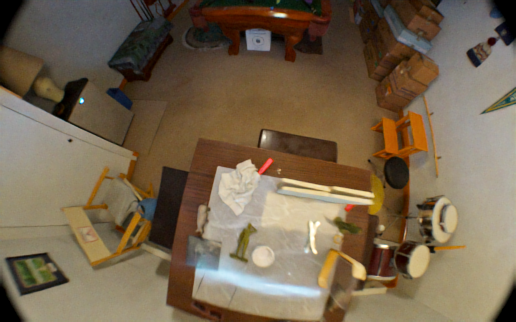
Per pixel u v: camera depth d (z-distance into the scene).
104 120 1.282
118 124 1.490
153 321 0.490
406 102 1.412
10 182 0.345
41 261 0.376
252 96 1.731
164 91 1.815
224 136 1.624
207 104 1.728
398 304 0.792
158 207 0.775
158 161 1.585
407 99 1.366
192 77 1.844
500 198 0.387
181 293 0.522
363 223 0.572
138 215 0.848
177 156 1.590
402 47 1.144
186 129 1.661
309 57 1.873
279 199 0.610
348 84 1.756
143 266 0.931
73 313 0.283
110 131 1.395
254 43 1.814
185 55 1.968
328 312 0.484
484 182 0.527
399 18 1.025
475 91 0.590
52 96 0.774
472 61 0.551
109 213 1.254
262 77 1.796
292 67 1.828
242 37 1.959
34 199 0.510
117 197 1.002
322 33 1.149
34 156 0.508
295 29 1.311
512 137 0.326
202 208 0.555
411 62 1.069
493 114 0.459
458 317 0.371
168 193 0.790
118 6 1.232
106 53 1.410
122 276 0.710
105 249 0.726
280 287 0.525
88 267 0.606
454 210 0.655
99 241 0.735
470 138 0.671
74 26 0.837
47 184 0.615
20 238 0.370
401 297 0.884
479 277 0.372
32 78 0.501
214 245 0.563
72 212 0.708
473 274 0.423
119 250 0.790
